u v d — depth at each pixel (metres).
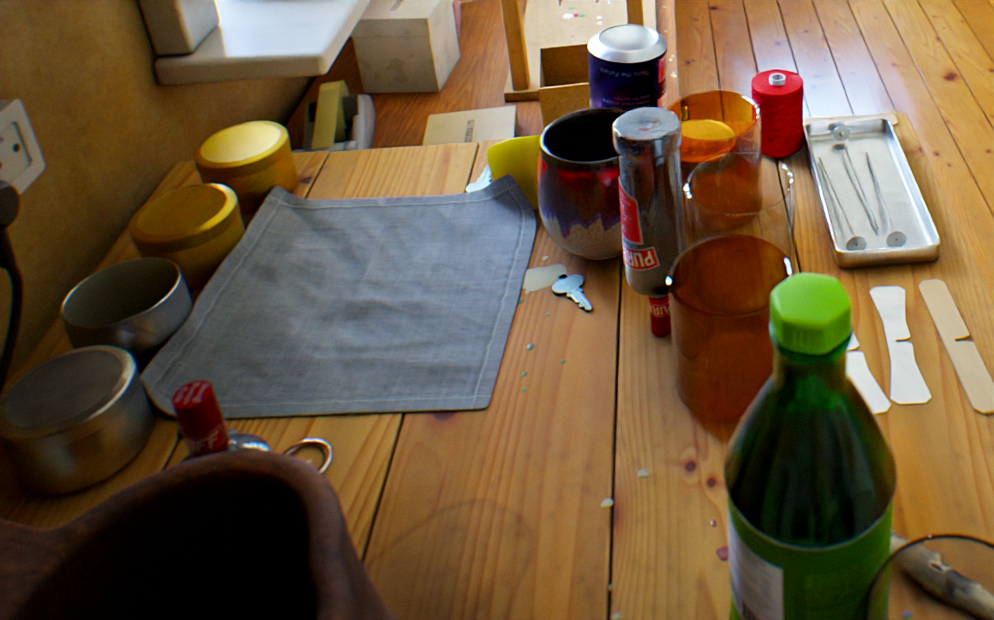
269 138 0.765
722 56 2.888
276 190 0.755
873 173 0.777
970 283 0.672
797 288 0.334
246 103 1.002
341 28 0.887
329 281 0.681
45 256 0.674
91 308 0.627
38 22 0.681
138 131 0.799
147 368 0.586
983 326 0.635
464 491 0.529
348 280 0.682
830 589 0.346
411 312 0.652
